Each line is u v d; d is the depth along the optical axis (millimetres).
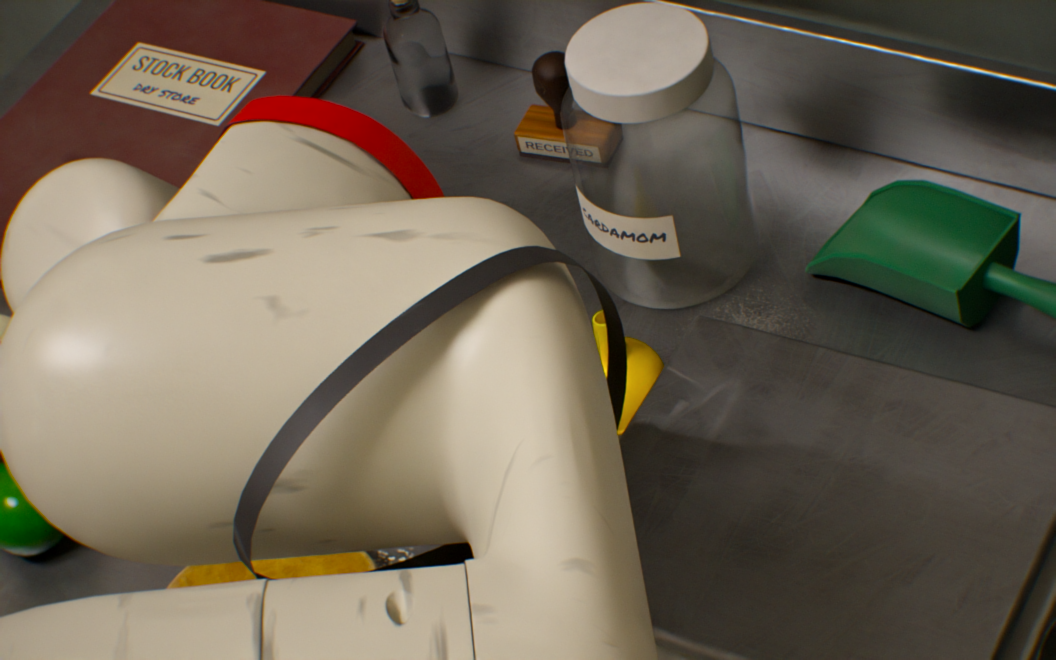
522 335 469
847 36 1297
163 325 477
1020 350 1216
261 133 677
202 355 475
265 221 499
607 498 444
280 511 485
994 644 983
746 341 1144
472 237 489
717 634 1017
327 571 1162
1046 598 1022
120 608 423
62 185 787
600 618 415
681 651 1022
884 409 1093
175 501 481
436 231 491
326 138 681
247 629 414
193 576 1182
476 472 469
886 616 1005
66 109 1514
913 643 991
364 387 475
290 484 481
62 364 478
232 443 476
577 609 415
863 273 1243
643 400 1132
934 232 1275
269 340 476
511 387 462
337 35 1511
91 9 1634
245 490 472
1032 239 1274
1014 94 1250
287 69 1495
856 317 1258
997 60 1281
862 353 1238
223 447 476
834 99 1335
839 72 1315
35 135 1500
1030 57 1265
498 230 494
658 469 1094
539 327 470
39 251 784
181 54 1532
